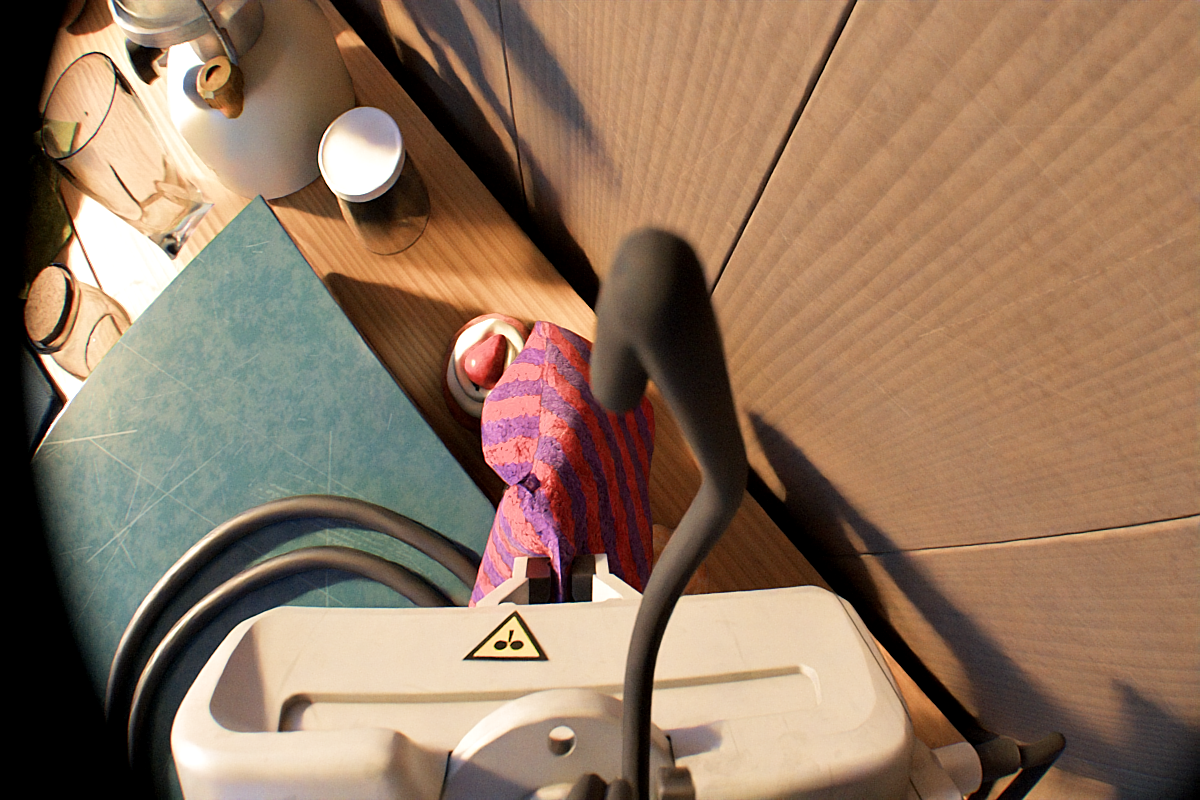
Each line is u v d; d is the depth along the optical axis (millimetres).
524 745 121
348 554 313
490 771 121
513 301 488
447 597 325
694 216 321
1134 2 118
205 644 294
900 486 331
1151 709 266
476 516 340
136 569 296
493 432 337
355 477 334
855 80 191
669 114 281
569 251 522
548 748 123
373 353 356
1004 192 173
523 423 336
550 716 122
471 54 418
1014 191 171
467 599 327
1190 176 128
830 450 370
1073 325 181
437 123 593
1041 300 186
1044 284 181
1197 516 183
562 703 124
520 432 335
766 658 165
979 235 190
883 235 224
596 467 269
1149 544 207
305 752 108
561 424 275
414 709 141
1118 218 150
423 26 456
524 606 182
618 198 380
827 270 263
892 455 317
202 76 374
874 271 240
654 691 154
